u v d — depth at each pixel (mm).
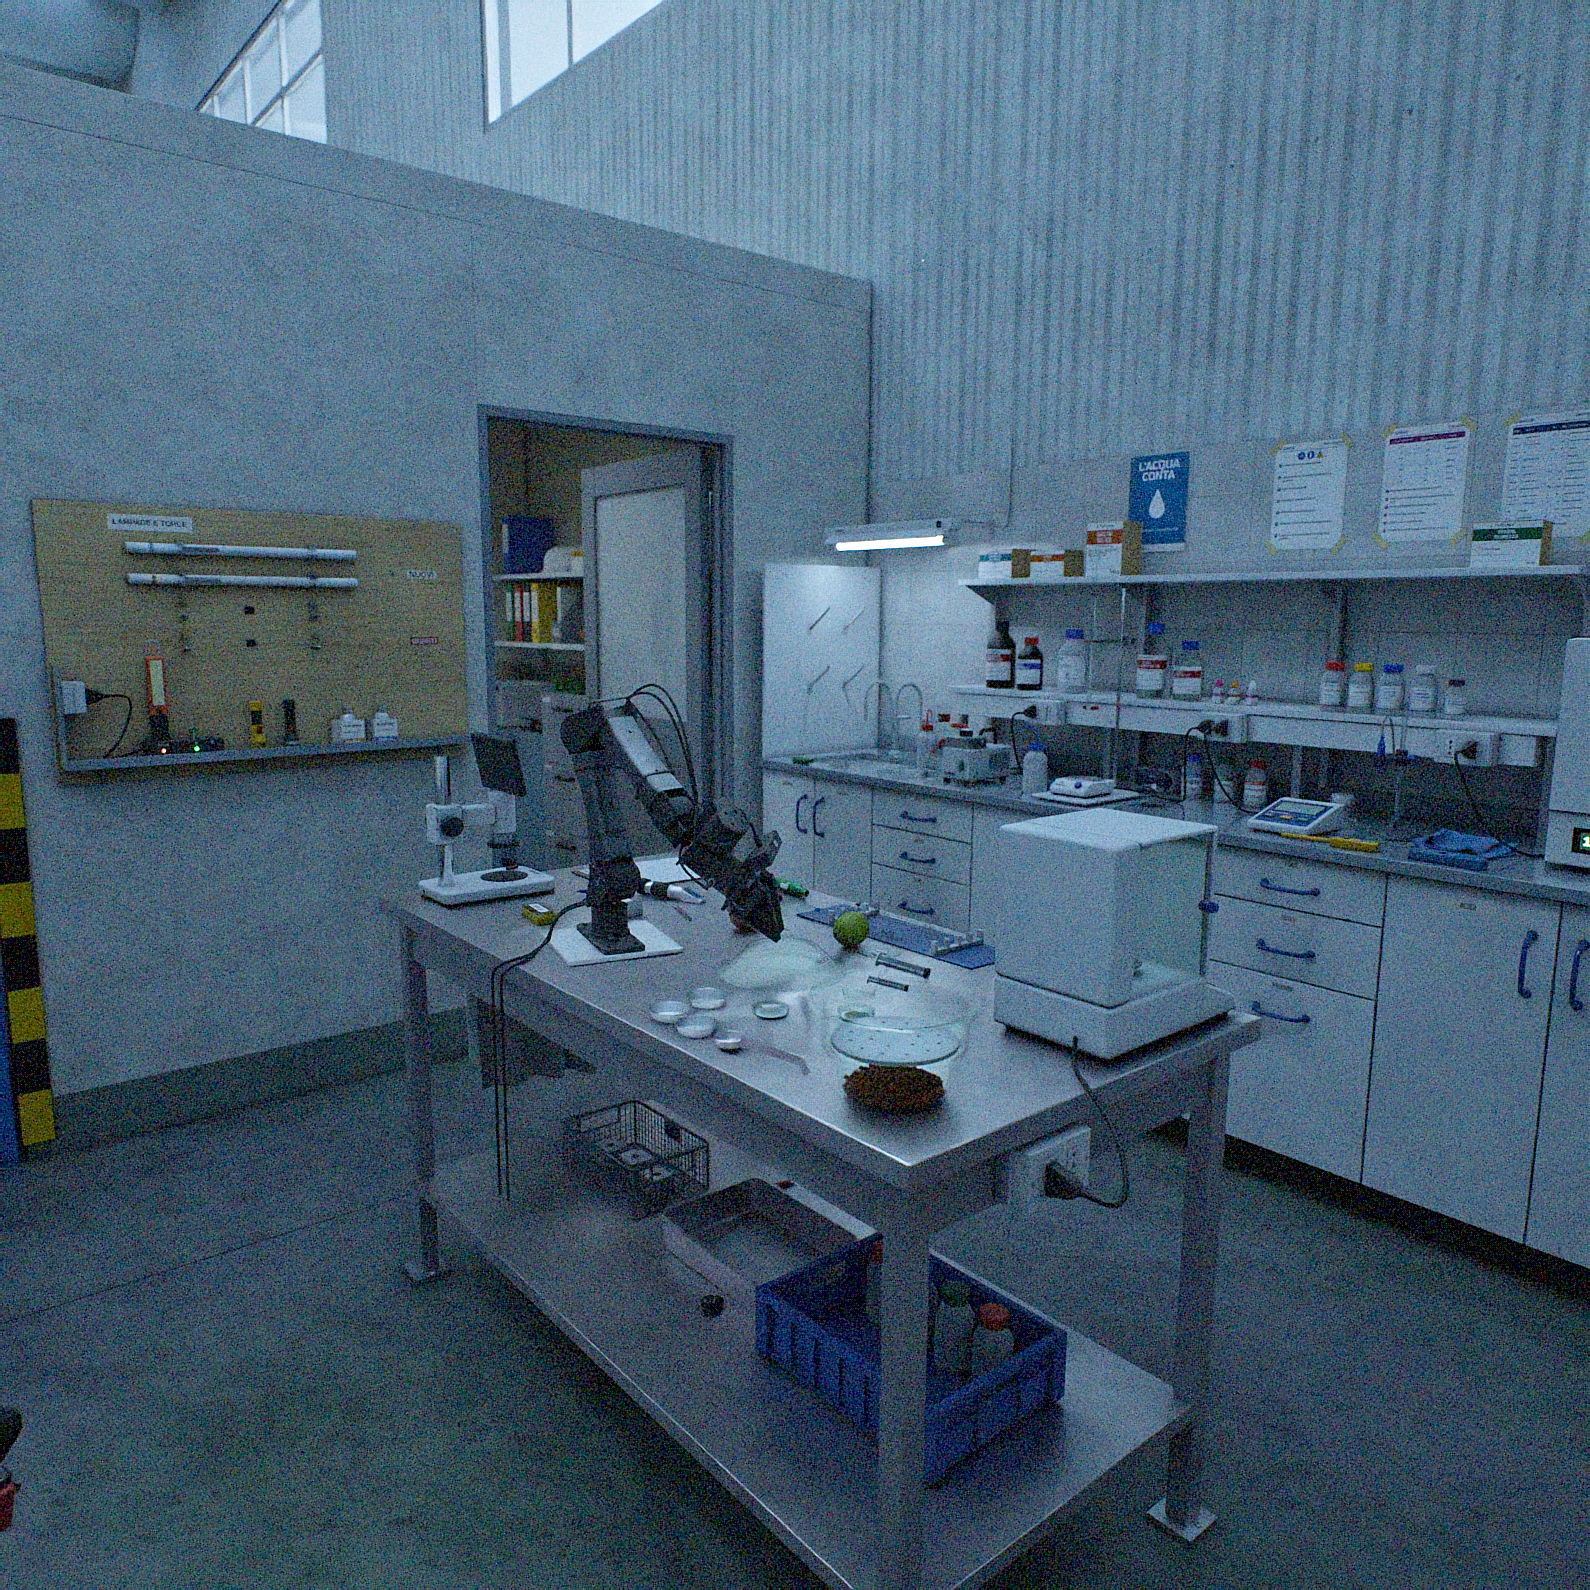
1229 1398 2180
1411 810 3179
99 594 3018
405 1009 2478
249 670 3272
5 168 2797
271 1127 3295
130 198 2966
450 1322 2398
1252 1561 1805
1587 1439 2077
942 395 4349
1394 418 3135
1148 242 3643
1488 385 2956
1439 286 3021
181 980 3269
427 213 3443
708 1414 1789
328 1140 3217
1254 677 3502
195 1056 3318
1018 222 4004
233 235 3125
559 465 6546
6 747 2930
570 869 2717
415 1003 2465
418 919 2294
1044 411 4002
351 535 3405
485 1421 2106
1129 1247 2698
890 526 4154
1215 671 3598
